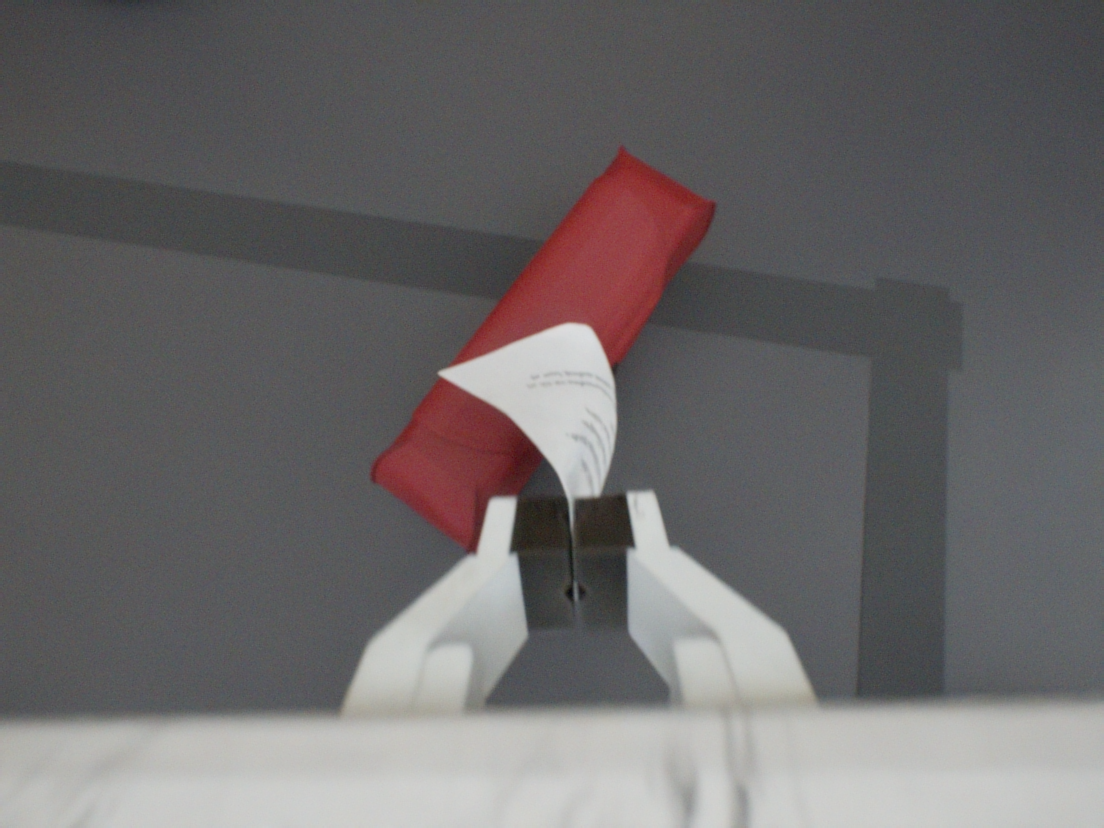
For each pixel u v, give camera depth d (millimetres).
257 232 252
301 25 278
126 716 208
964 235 248
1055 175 254
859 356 236
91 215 255
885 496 223
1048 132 259
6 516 225
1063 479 224
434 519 178
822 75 268
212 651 213
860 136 260
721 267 246
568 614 85
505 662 81
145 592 218
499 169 258
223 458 230
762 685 55
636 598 79
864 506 222
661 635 75
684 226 188
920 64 269
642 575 75
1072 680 207
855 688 208
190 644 214
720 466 227
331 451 230
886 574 216
